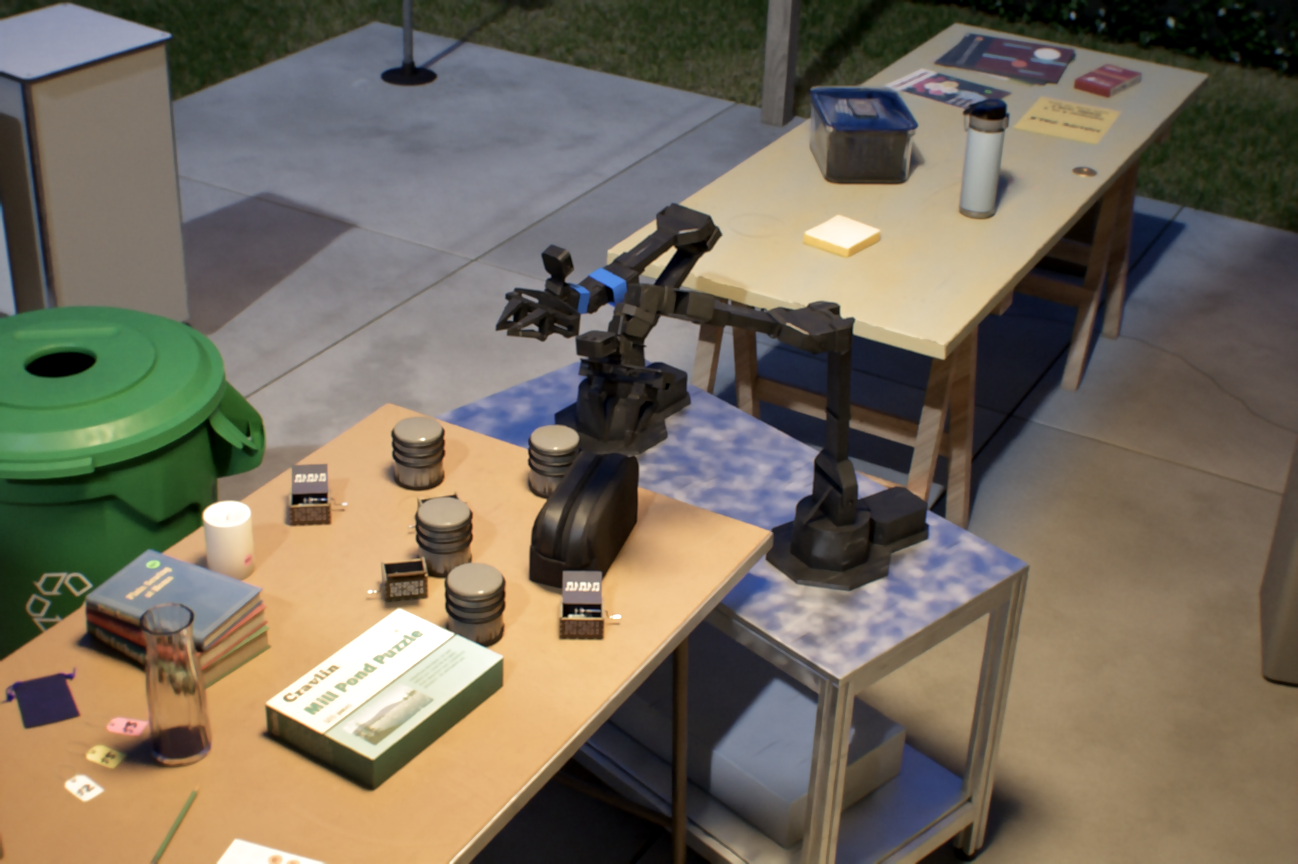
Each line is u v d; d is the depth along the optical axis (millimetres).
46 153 4348
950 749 3592
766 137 6564
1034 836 3379
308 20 7566
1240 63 7542
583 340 2541
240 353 4943
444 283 5380
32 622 3245
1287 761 3595
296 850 2210
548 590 2715
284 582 2706
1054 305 5416
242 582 2554
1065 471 4562
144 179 4628
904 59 4974
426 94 6828
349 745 2309
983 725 3164
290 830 2240
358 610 2651
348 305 5227
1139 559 4220
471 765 2362
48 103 4306
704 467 3254
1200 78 4949
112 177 4540
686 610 2684
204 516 2672
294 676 2509
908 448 4631
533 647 2590
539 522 2679
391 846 2223
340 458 3026
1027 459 4607
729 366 4986
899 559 3018
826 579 2942
